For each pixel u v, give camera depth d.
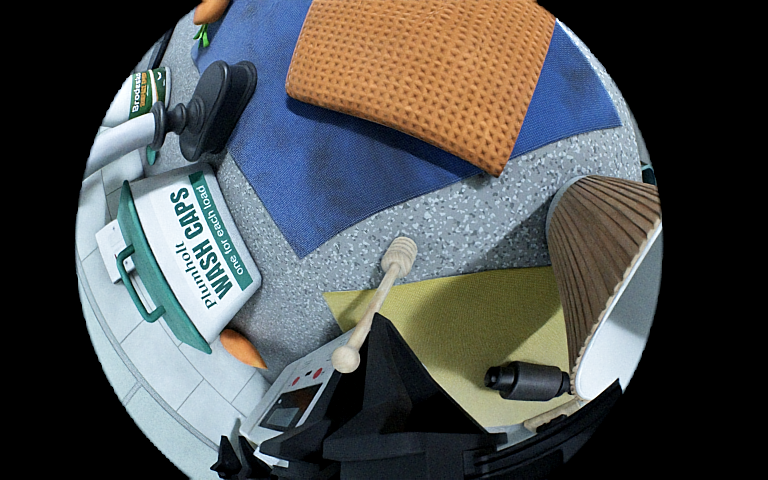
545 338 0.174
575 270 0.071
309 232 0.207
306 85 0.134
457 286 0.180
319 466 0.063
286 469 0.083
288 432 0.077
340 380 0.097
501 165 0.120
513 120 0.106
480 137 0.117
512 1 0.061
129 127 0.082
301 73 0.130
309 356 0.279
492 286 0.171
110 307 0.192
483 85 0.104
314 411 0.089
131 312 0.232
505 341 0.190
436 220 0.166
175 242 0.165
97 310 0.165
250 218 0.227
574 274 0.073
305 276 0.235
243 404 0.364
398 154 0.153
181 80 0.177
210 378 0.329
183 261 0.170
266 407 0.231
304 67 0.128
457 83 0.108
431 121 0.123
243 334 0.361
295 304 0.262
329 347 0.244
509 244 0.154
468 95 0.110
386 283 0.142
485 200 0.148
